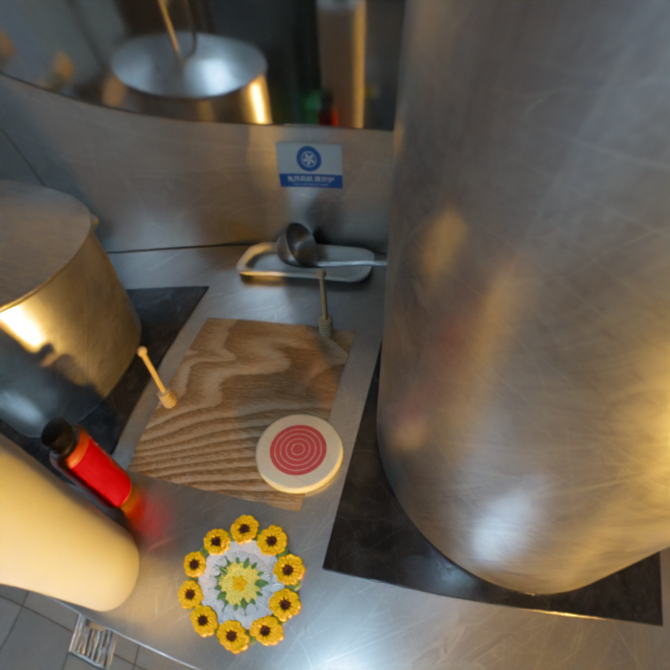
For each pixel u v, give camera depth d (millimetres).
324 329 527
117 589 370
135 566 401
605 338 119
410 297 220
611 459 162
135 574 400
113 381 507
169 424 486
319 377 509
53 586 284
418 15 122
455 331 192
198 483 450
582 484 191
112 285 445
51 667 1076
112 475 397
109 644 1174
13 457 223
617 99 79
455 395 225
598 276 104
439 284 182
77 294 379
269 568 408
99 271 408
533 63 88
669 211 83
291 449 454
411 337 242
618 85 79
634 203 86
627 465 158
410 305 225
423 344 230
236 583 401
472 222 134
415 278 203
